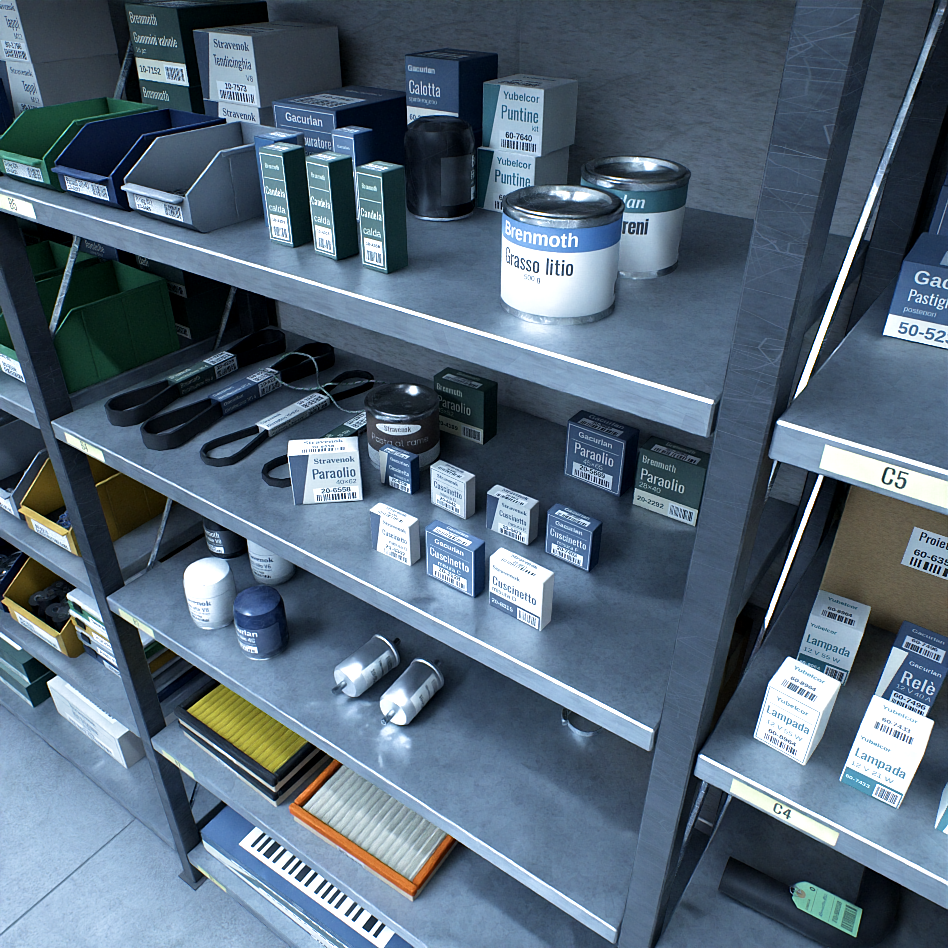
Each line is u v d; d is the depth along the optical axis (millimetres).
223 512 1038
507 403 1295
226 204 878
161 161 913
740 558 623
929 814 690
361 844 1387
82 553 1373
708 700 711
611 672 818
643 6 914
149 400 1219
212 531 1446
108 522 1502
